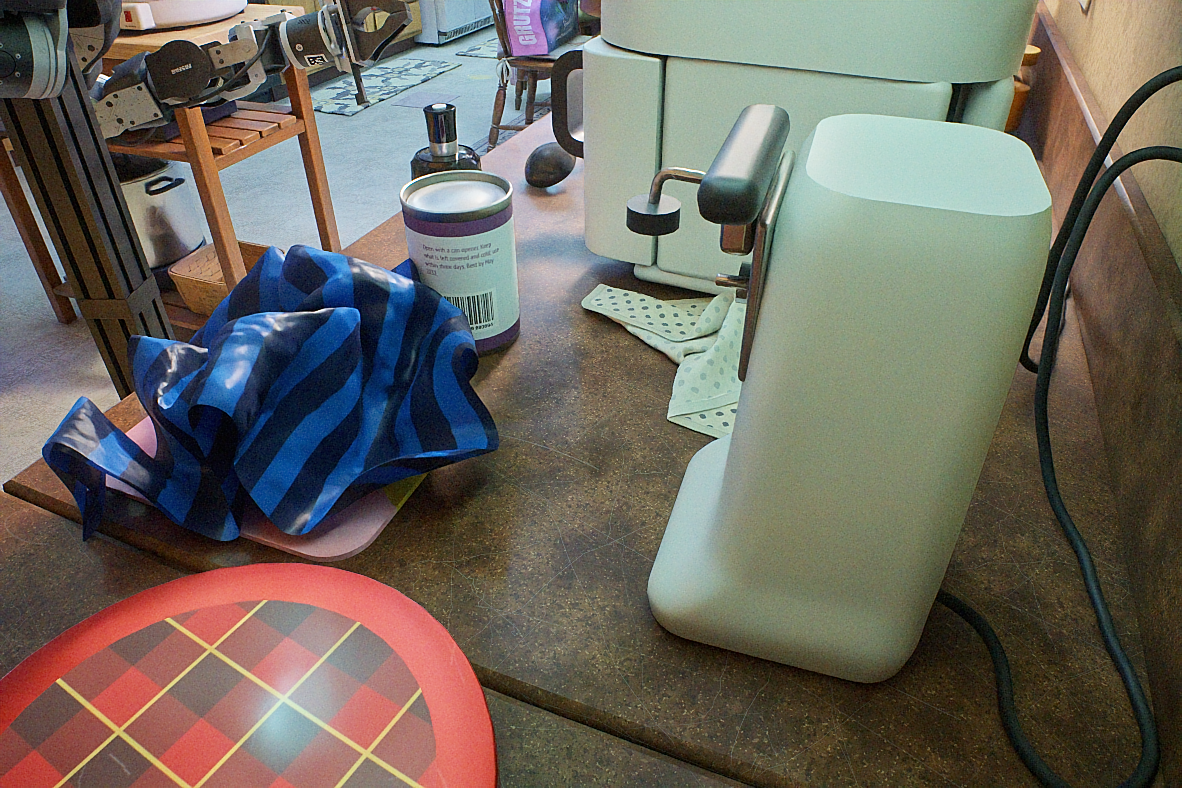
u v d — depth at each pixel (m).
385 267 0.663
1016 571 0.388
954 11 0.433
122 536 0.413
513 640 0.357
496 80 4.659
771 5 0.466
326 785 0.229
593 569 0.392
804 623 0.323
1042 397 0.404
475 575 0.389
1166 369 0.394
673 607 0.344
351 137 3.802
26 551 0.400
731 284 0.283
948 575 0.386
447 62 4.990
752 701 0.331
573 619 0.367
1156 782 0.296
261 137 1.906
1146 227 0.493
